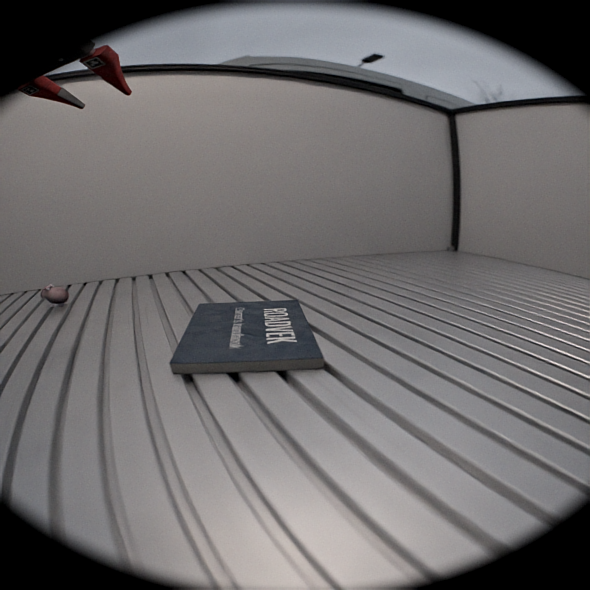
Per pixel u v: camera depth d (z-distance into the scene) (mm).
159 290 586
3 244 552
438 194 996
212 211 741
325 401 243
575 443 153
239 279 660
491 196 905
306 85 689
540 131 646
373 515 126
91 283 665
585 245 662
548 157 667
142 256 713
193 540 114
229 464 183
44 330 381
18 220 551
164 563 87
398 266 783
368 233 938
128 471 155
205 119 640
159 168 651
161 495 138
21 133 465
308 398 262
